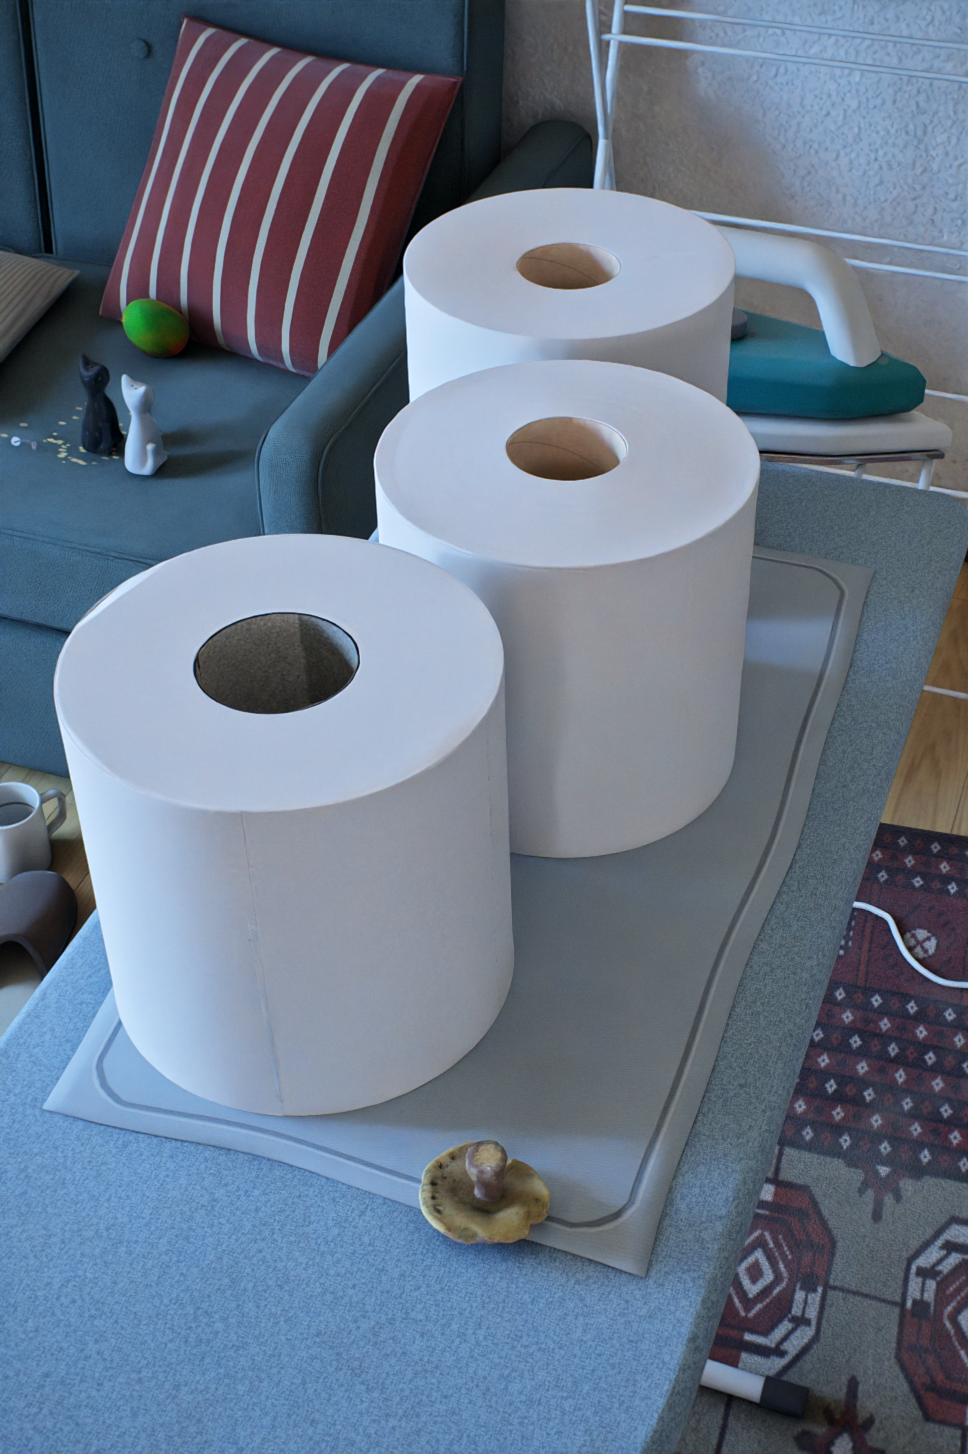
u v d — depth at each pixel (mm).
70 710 841
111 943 909
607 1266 847
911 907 2235
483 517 951
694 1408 1752
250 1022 872
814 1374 1776
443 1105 916
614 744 995
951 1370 1777
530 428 1014
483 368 1108
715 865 1038
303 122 2290
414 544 956
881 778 1095
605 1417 791
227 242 2306
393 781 802
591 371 1062
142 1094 923
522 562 922
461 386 1052
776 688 1153
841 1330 1811
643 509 953
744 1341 1804
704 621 975
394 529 969
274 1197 878
